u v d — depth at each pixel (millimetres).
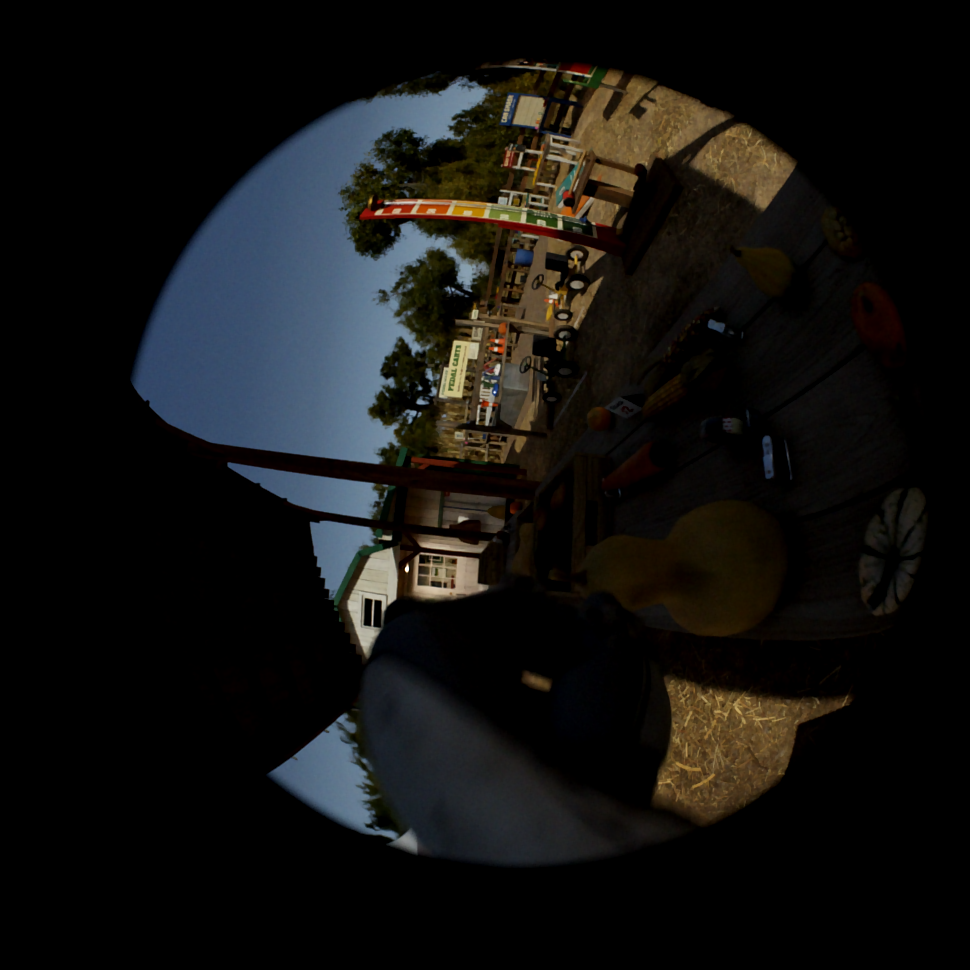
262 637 2604
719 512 339
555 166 7467
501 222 2347
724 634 317
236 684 1732
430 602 93
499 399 5016
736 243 1257
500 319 5721
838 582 243
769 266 295
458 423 5033
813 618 265
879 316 138
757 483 411
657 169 1834
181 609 1400
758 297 401
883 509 164
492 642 117
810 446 318
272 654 2657
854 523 237
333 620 4309
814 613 266
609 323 3046
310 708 2876
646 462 640
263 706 1951
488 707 51
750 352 432
